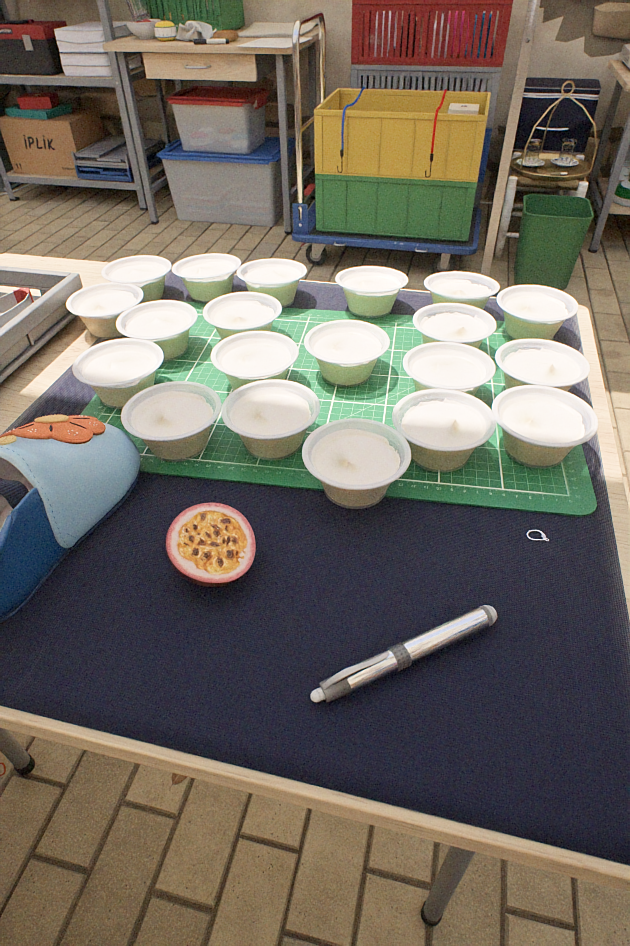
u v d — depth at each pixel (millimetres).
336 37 2750
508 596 394
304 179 2855
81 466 419
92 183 2998
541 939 814
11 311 635
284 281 666
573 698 341
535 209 2297
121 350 577
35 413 555
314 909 843
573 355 546
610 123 2600
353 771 313
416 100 2328
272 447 480
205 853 897
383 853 893
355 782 309
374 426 471
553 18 2527
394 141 2096
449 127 2025
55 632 379
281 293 682
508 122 1888
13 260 827
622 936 815
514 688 346
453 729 329
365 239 2318
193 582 383
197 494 472
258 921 834
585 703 338
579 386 574
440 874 697
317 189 2263
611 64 2440
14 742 934
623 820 294
